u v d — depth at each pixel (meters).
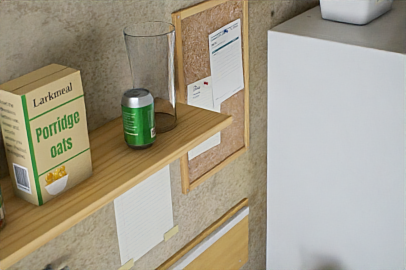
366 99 1.780
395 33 1.827
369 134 1.815
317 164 1.957
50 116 1.157
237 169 2.034
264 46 1.999
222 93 1.850
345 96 1.816
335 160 1.914
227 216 2.024
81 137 1.233
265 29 1.981
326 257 2.068
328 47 1.791
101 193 1.220
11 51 1.236
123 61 1.501
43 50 1.300
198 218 1.915
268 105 1.985
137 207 1.665
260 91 2.041
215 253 2.016
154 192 1.710
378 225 1.906
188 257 1.863
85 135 1.240
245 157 2.058
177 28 1.611
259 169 2.151
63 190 1.225
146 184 1.674
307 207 2.040
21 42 1.250
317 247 2.075
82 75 1.405
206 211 1.942
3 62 1.226
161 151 1.363
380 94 1.749
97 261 1.585
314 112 1.896
